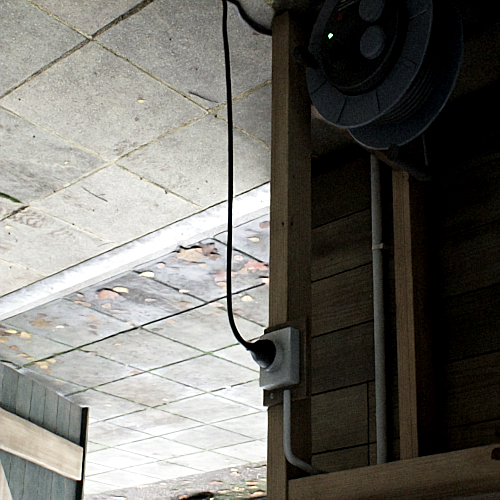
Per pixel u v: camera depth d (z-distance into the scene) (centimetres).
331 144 244.6
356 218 238.7
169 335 368.7
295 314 180.2
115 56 213.9
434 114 173.4
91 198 272.9
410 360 207.6
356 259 235.6
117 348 383.0
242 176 260.0
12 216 283.7
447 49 174.9
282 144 189.9
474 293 211.2
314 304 241.1
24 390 408.0
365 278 232.3
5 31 206.7
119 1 197.2
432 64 173.2
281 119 191.7
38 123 238.6
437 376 212.6
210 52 211.9
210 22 202.8
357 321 230.8
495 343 204.9
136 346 380.4
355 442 223.0
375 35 169.3
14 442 393.0
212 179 261.8
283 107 192.2
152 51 212.0
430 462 151.5
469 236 215.4
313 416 233.0
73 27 205.3
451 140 225.1
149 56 213.6
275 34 198.9
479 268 211.7
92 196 271.8
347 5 177.4
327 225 244.6
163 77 220.5
